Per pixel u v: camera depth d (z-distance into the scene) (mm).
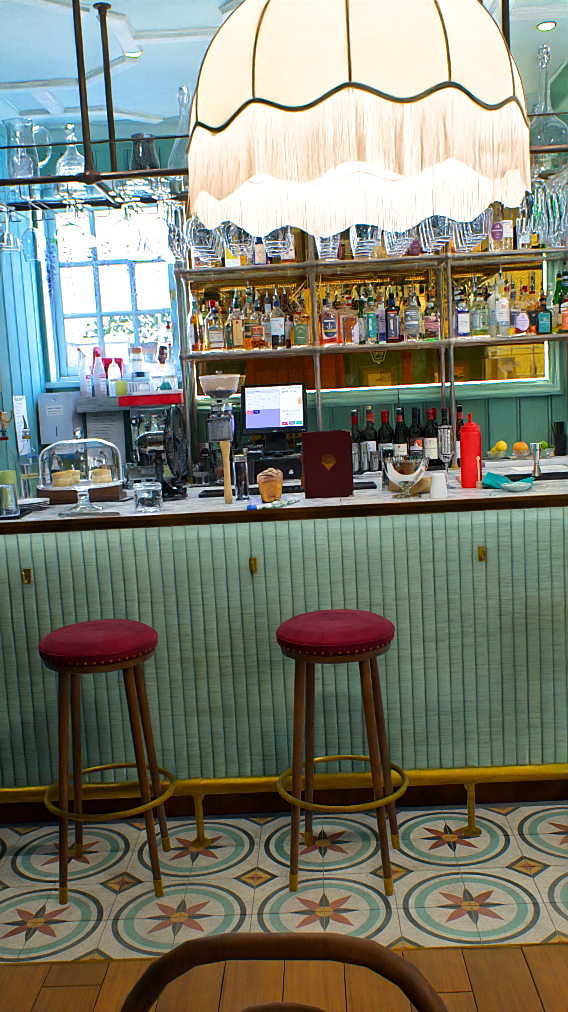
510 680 3196
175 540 3159
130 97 4786
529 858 2903
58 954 2539
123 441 5471
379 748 2949
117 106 4926
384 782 2967
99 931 2637
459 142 1720
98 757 3263
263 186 2298
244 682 3218
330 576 3167
